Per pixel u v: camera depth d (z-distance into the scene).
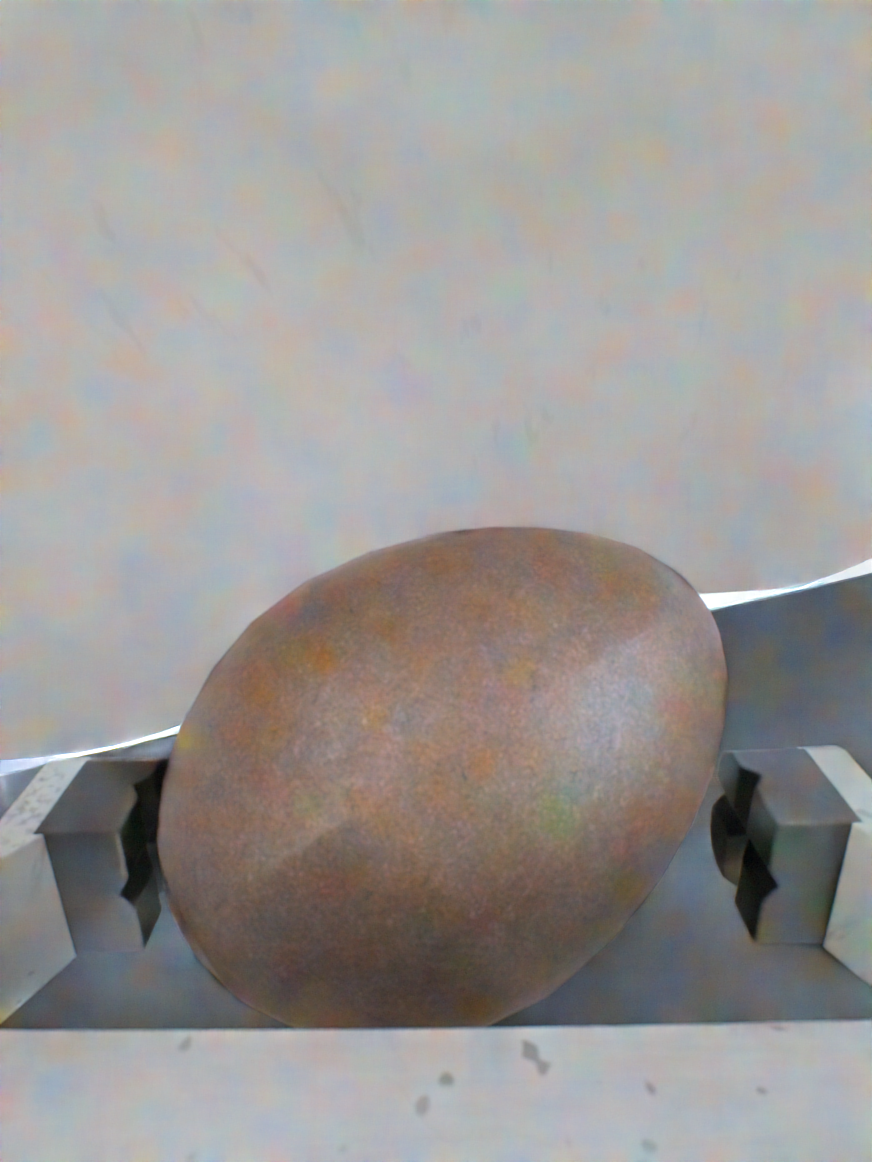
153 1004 0.307
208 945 0.080
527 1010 0.284
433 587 0.083
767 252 0.171
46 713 0.310
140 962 0.314
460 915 0.071
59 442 0.188
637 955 0.285
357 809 0.071
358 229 0.159
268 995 0.078
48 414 0.179
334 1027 0.079
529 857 0.073
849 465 0.250
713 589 0.337
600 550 0.094
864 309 0.187
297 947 0.073
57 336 0.161
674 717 0.083
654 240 0.166
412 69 0.131
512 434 0.229
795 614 0.330
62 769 0.094
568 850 0.074
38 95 0.122
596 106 0.139
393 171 0.149
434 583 0.083
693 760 0.086
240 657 0.086
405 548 0.092
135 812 0.088
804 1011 0.269
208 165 0.140
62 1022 0.309
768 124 0.143
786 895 0.087
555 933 0.076
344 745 0.073
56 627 0.258
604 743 0.077
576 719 0.076
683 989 0.278
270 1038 0.051
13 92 0.121
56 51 0.118
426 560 0.088
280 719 0.076
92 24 0.116
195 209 0.146
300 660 0.079
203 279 0.160
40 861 0.083
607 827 0.076
